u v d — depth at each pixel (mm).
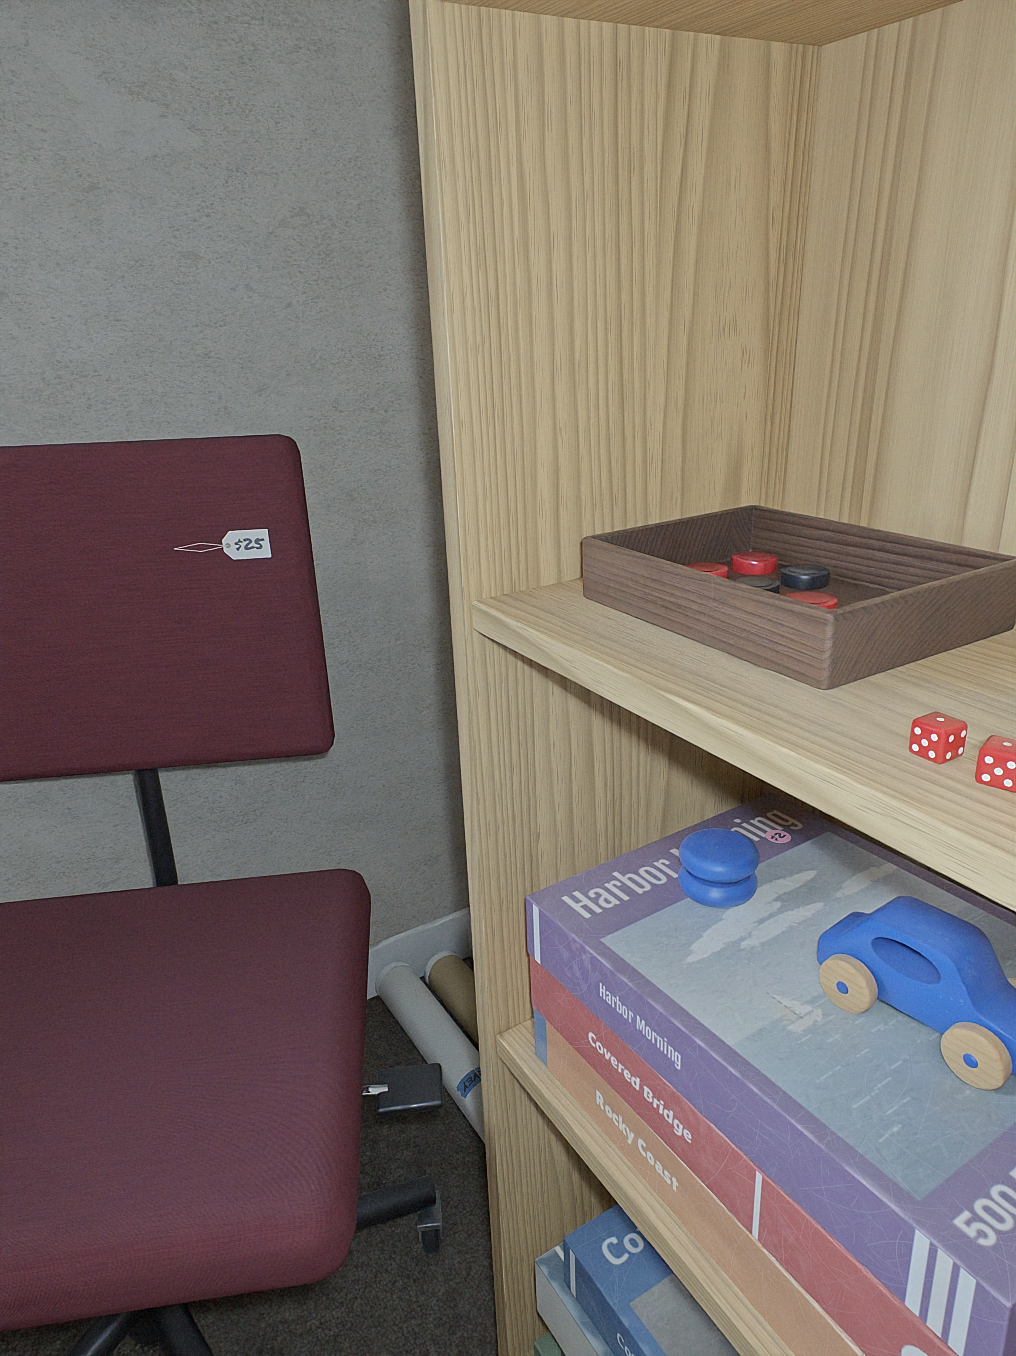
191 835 1253
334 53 1061
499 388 578
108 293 1015
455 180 525
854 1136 468
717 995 563
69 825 1165
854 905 640
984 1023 491
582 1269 742
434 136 513
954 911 631
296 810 1324
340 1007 827
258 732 993
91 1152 694
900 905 537
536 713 671
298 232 1095
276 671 971
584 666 513
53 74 938
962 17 547
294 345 1131
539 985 685
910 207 596
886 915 529
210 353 1085
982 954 508
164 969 880
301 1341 1006
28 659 937
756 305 663
